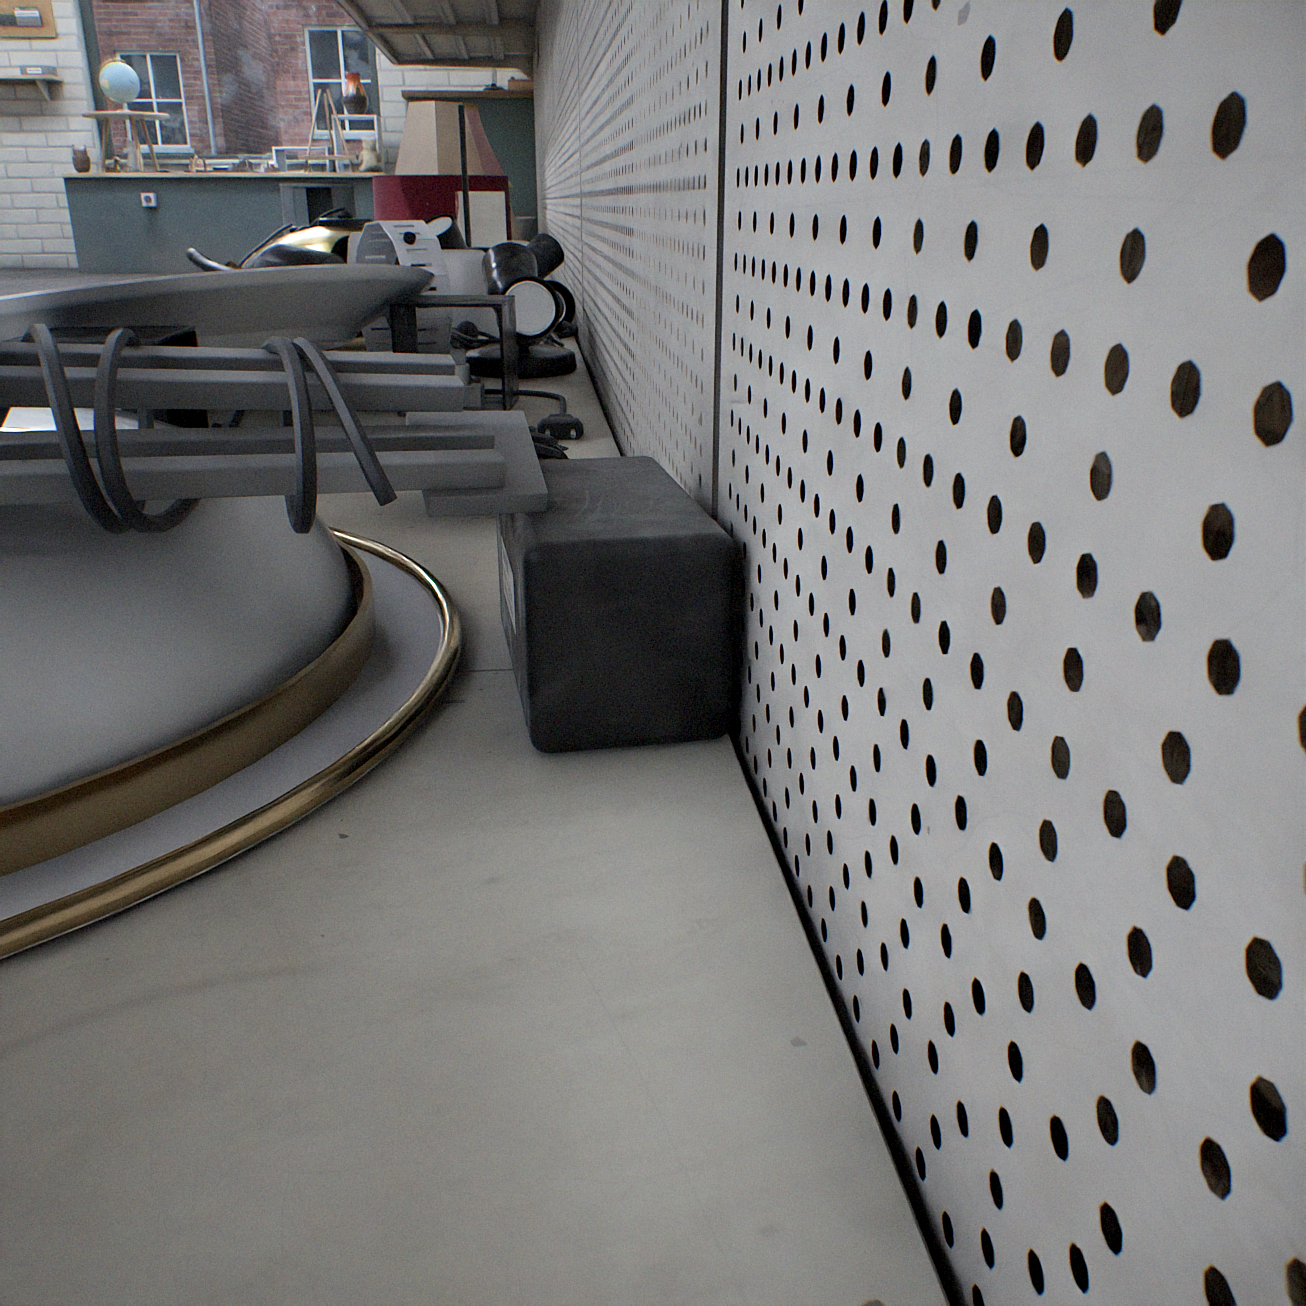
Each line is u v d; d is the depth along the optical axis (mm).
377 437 377
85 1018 255
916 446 203
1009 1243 174
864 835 245
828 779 274
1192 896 282
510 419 433
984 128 167
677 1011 258
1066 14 329
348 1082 237
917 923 212
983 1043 182
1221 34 110
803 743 299
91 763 321
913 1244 200
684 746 383
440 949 279
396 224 1131
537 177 4709
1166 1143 128
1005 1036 173
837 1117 228
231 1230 202
